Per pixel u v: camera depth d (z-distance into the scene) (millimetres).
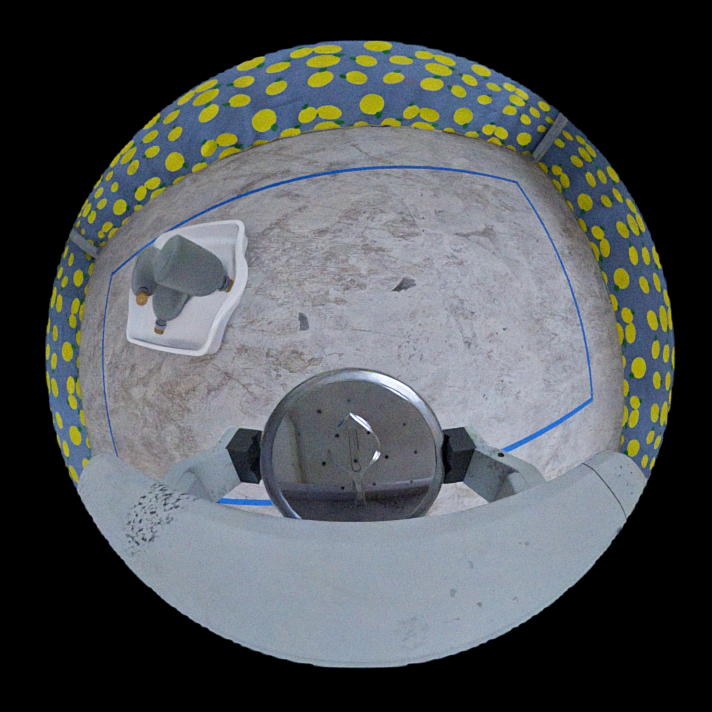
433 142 435
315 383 85
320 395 81
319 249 378
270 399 347
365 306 369
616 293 370
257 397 347
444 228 393
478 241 393
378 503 68
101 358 335
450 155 429
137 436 322
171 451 325
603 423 359
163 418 333
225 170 405
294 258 375
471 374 362
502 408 357
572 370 371
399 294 373
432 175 413
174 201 393
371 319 366
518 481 51
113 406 324
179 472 53
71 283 220
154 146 188
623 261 284
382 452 75
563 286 395
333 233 383
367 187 400
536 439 352
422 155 423
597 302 400
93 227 236
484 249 392
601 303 401
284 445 74
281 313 363
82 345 332
